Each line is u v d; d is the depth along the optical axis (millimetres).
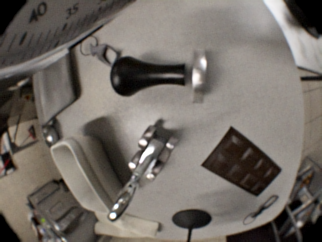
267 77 104
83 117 183
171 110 145
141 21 124
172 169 163
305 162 614
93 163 136
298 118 98
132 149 171
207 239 788
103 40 143
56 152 147
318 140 505
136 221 209
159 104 146
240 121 127
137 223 206
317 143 515
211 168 145
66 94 181
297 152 106
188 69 89
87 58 156
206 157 147
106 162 172
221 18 99
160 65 105
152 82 110
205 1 96
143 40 131
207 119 137
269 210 138
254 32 92
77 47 156
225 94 125
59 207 926
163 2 109
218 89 126
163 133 154
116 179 179
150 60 136
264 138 122
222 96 126
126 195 66
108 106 165
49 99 202
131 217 216
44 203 982
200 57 79
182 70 97
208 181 155
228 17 96
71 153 174
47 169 1848
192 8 104
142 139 128
